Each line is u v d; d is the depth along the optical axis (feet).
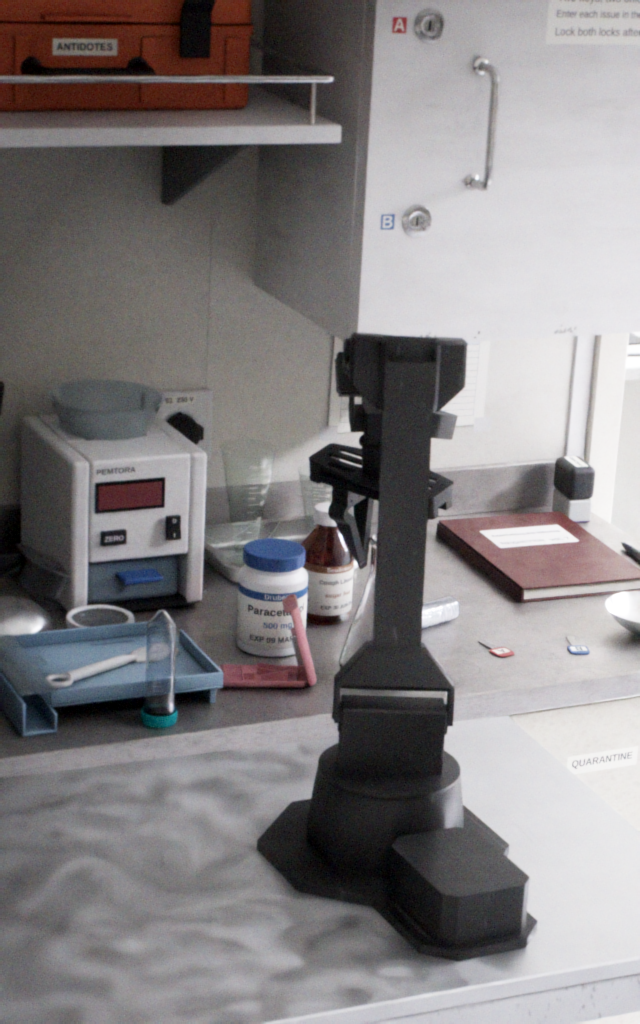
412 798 6.923
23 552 7.527
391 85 8.396
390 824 6.925
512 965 6.645
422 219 8.639
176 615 8.892
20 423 9.153
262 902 6.840
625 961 6.732
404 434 6.837
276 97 8.730
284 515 9.772
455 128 8.577
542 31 8.605
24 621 8.554
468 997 6.525
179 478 8.755
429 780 7.022
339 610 8.927
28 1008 6.218
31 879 6.840
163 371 9.362
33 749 7.758
